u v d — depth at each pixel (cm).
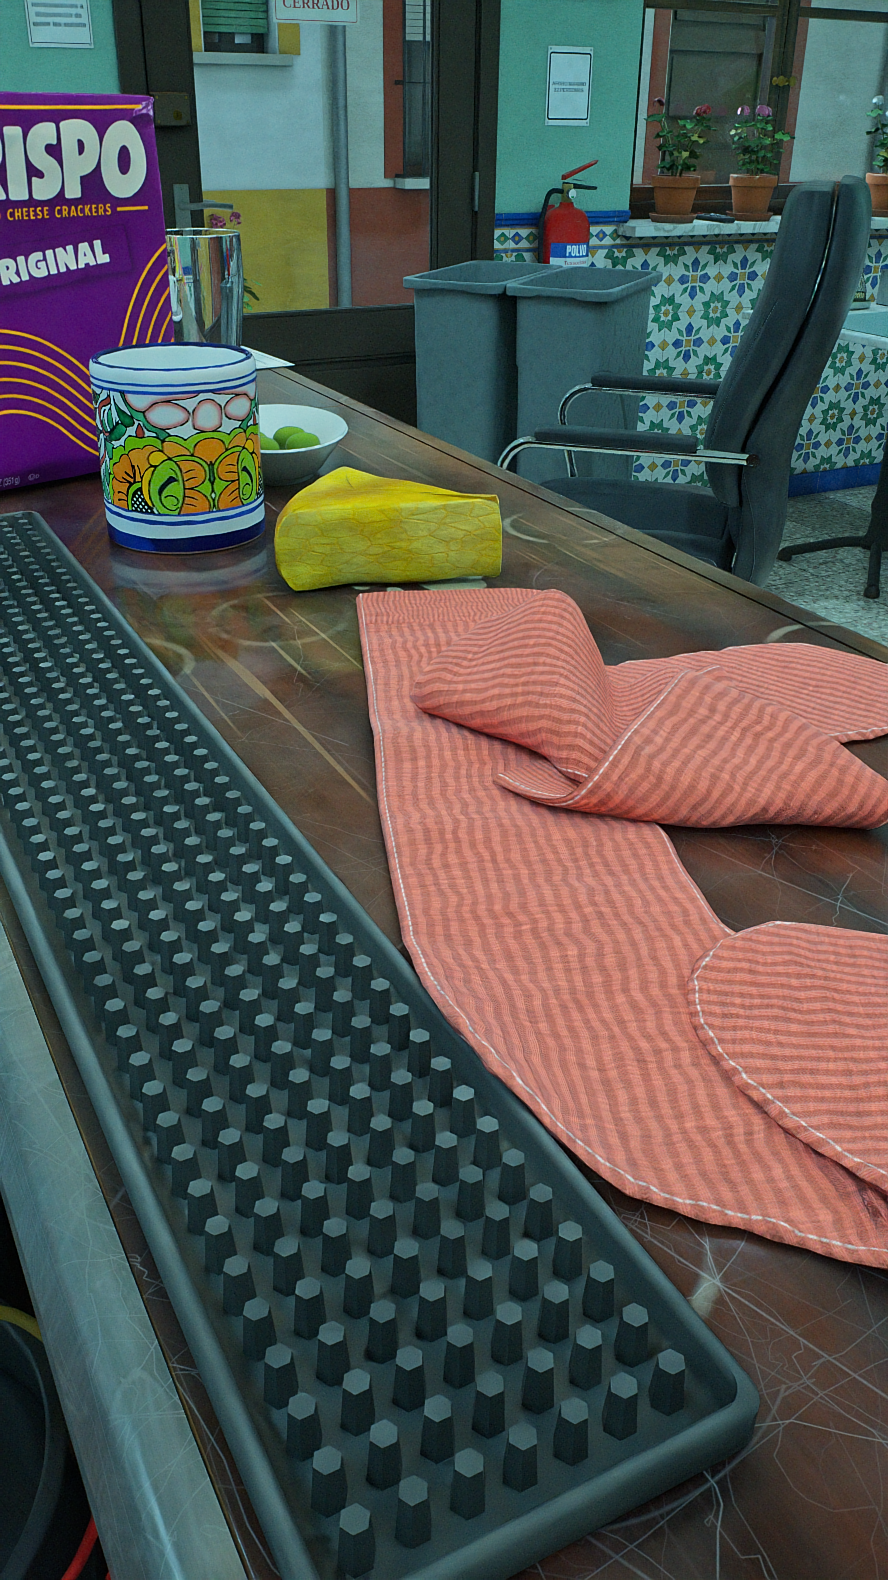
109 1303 24.4
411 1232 25.8
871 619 352.9
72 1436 24.9
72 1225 26.1
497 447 333.5
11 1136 28.9
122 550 65.5
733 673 51.2
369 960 32.2
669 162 381.9
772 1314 24.5
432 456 83.8
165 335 77.6
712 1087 29.6
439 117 342.9
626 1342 22.9
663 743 41.0
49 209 70.2
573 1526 20.0
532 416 319.9
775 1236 25.9
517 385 335.6
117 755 43.4
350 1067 28.8
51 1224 26.3
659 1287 23.6
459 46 337.1
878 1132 27.3
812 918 36.5
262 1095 27.8
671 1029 31.5
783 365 244.0
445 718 46.5
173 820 39.0
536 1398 22.1
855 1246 25.4
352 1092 27.9
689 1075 30.0
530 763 44.1
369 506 58.6
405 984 32.0
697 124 383.2
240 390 63.1
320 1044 29.5
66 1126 28.7
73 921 33.8
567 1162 26.3
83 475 78.5
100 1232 26.0
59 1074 30.3
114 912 34.2
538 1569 20.1
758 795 40.1
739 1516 20.9
